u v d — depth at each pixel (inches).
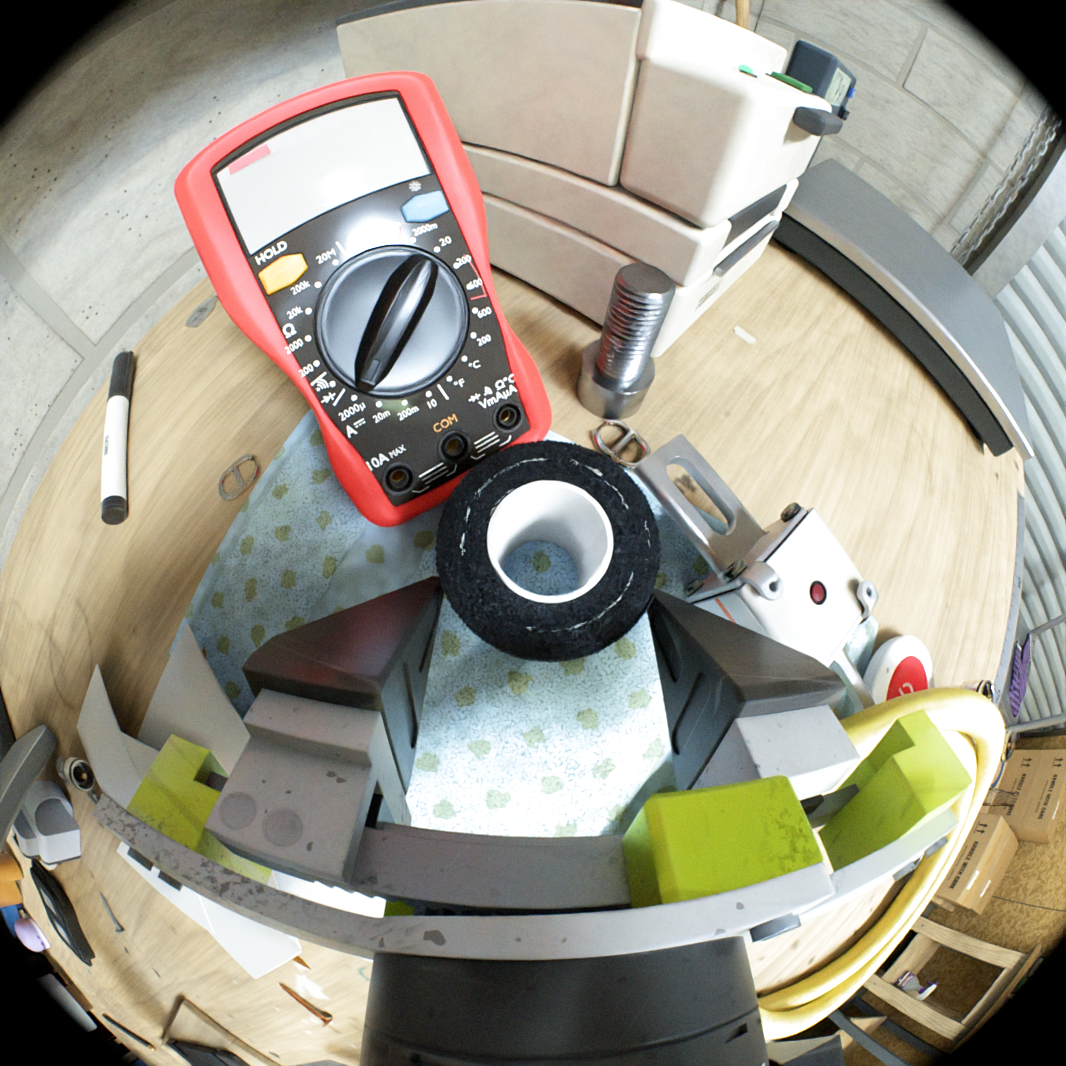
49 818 2.61
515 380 4.91
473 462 5.15
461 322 4.24
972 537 6.35
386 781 2.29
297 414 6.51
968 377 6.10
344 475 4.46
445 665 5.33
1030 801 16.15
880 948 2.82
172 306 7.80
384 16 2.44
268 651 2.39
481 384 4.72
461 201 3.54
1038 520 19.44
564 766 4.97
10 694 3.95
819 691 2.33
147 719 4.46
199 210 2.25
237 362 6.90
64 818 3.11
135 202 4.34
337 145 2.67
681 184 3.64
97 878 2.95
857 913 3.82
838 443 6.77
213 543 5.76
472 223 3.72
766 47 2.49
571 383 6.80
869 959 2.76
